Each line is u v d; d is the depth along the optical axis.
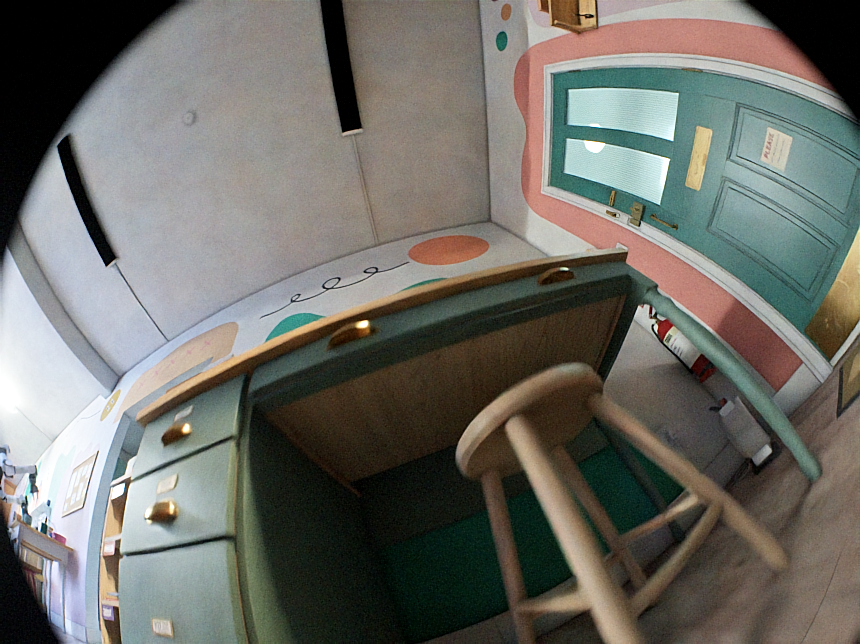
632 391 1.093
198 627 0.148
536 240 2.052
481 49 1.200
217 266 1.759
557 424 0.441
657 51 0.387
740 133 0.377
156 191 0.956
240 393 0.397
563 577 0.673
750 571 0.206
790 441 0.264
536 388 0.342
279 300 1.923
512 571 0.370
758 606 0.131
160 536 0.216
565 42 0.693
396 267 2.006
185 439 0.335
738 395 0.871
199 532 0.234
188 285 1.692
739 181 0.507
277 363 0.436
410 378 0.543
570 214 1.556
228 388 0.407
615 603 0.162
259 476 0.350
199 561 0.207
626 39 0.441
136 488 0.261
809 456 0.223
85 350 1.100
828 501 0.135
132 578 0.154
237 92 0.812
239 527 0.262
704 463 0.825
